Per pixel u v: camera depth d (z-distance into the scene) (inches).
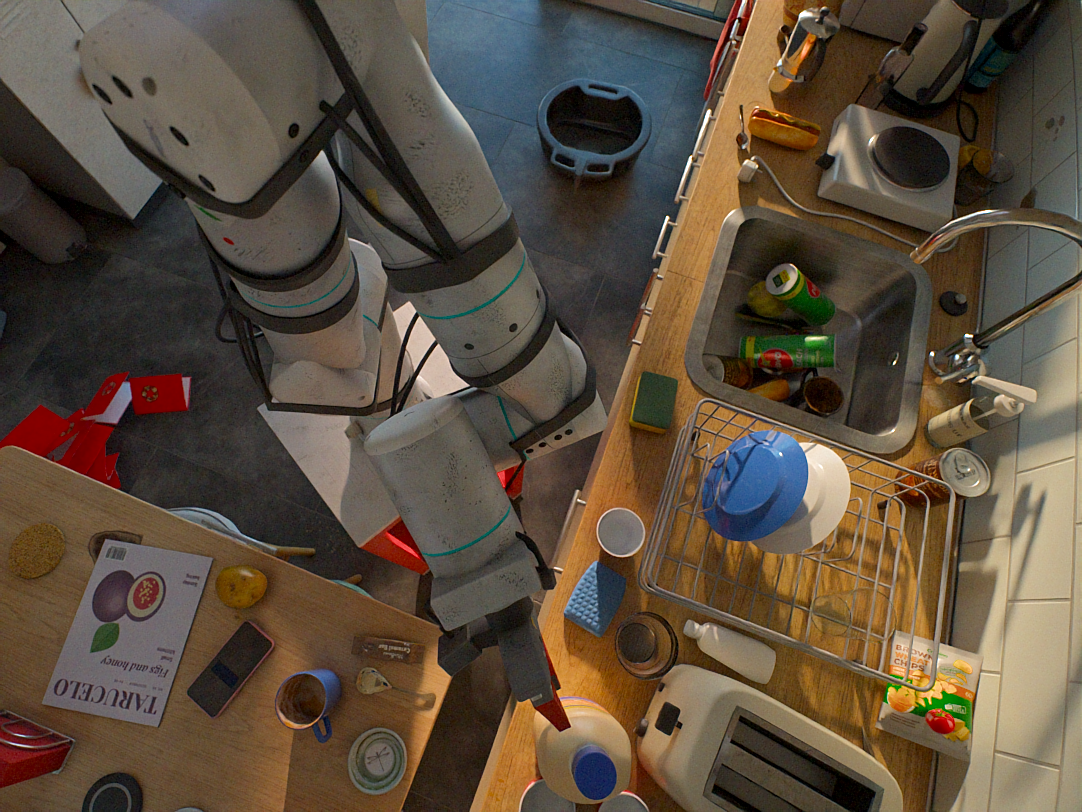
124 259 82.40
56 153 70.30
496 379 19.01
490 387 19.61
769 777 24.22
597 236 85.76
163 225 84.66
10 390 74.80
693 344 39.78
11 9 57.04
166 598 38.49
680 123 94.37
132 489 70.59
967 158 44.82
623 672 32.43
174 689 36.71
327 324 19.86
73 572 39.09
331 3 11.29
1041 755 25.37
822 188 43.83
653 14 101.46
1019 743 26.71
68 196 81.91
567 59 99.03
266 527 69.40
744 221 43.82
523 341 18.30
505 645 20.85
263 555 39.87
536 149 91.50
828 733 24.96
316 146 12.66
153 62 9.52
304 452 39.57
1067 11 42.69
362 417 35.82
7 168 73.34
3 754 31.26
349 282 19.75
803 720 25.10
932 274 42.63
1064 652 26.17
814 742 24.77
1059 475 30.01
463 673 64.27
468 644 21.62
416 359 42.27
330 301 19.18
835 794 26.44
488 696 63.50
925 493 34.13
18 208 72.46
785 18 51.05
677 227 68.57
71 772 34.87
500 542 19.91
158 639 37.57
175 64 9.67
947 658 31.25
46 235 77.46
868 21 50.36
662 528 30.50
